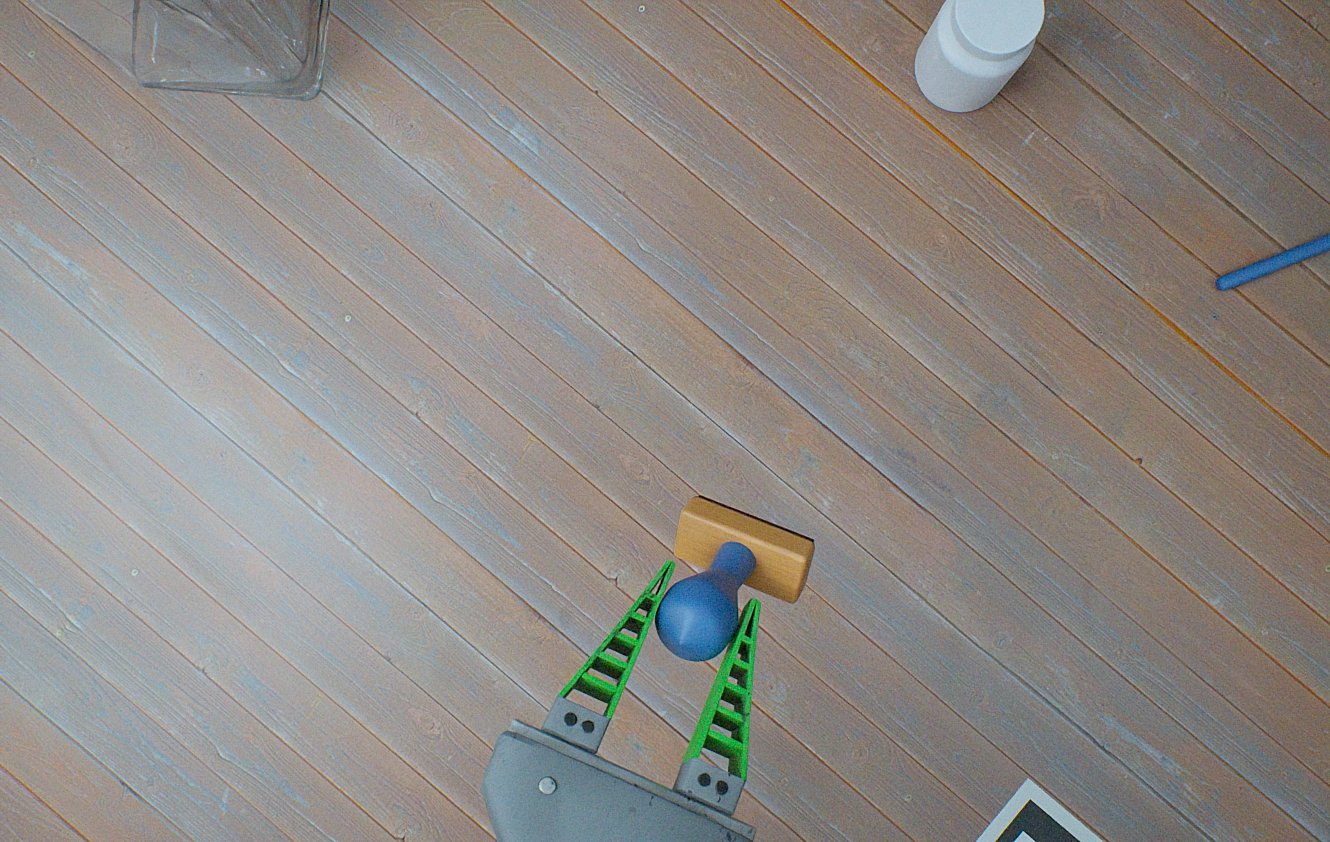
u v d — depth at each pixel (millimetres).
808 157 715
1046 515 705
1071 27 719
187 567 703
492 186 714
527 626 702
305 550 704
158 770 697
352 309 710
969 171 715
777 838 696
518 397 708
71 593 702
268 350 709
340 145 715
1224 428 708
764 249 713
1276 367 710
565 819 390
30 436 706
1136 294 712
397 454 706
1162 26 720
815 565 704
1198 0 720
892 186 715
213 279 711
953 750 699
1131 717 700
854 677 701
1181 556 704
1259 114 717
